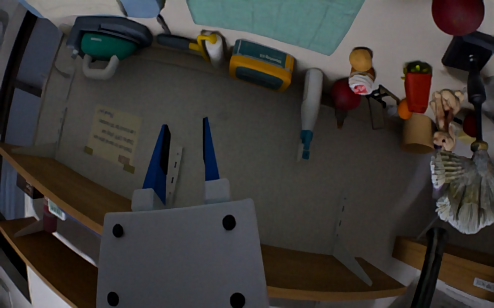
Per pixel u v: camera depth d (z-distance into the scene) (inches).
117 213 3.54
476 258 9.24
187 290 2.77
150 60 24.74
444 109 13.76
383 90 18.04
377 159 24.14
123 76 24.39
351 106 19.32
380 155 24.22
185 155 23.47
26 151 16.34
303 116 20.39
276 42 18.00
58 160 22.62
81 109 23.66
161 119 23.87
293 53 18.85
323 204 23.28
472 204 6.41
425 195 23.74
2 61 25.63
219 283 2.84
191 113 24.07
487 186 5.99
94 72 19.68
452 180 7.68
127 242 3.20
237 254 3.11
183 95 24.30
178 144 23.59
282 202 23.19
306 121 20.10
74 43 18.07
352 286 13.67
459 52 8.10
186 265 3.01
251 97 24.52
